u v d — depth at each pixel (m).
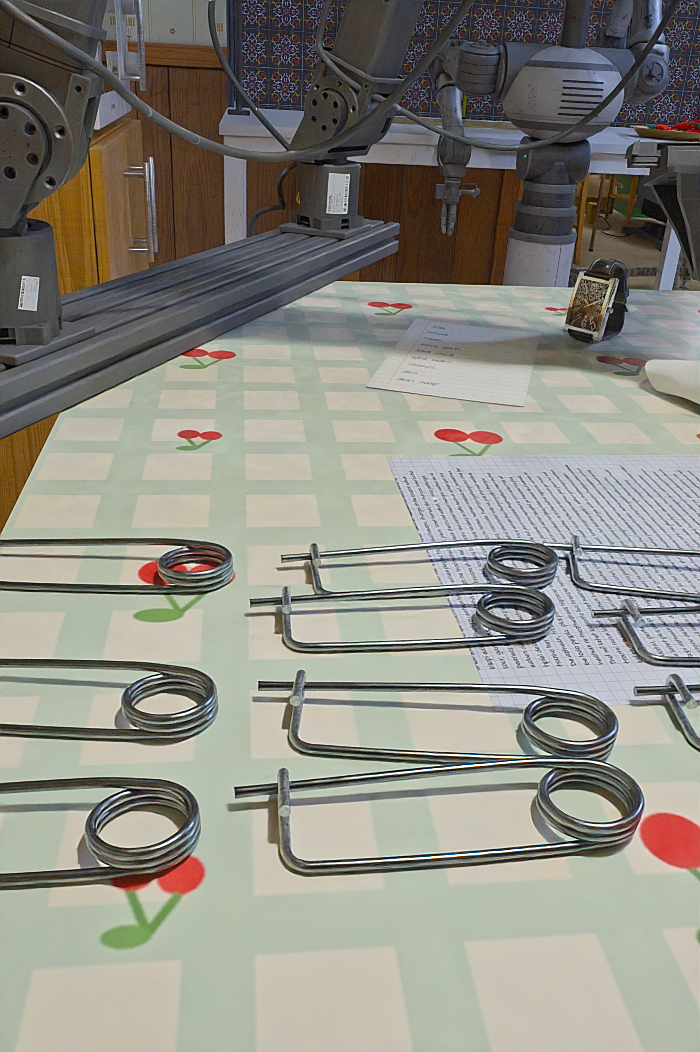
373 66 0.795
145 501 0.418
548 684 0.310
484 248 3.195
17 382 0.472
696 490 0.461
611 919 0.226
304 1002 0.202
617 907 0.229
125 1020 0.196
